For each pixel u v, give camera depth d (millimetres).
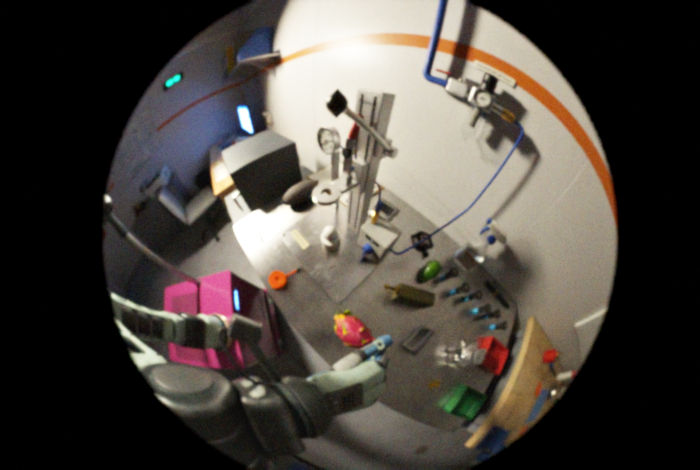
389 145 251
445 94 263
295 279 416
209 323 344
